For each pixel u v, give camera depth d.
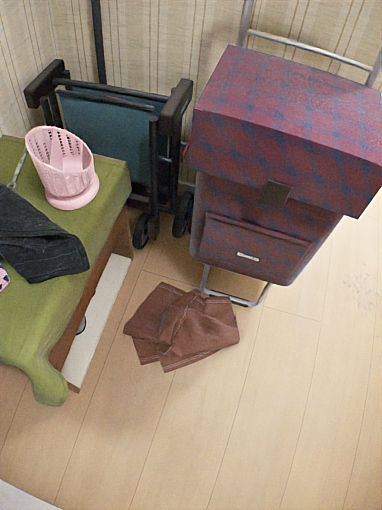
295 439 0.873
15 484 0.735
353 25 0.599
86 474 0.781
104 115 0.793
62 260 0.581
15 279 0.562
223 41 0.731
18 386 0.880
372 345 1.027
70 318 0.619
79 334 0.915
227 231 0.749
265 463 0.835
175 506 0.760
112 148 0.883
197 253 0.888
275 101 0.518
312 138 0.488
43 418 0.845
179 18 0.705
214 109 0.500
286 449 0.858
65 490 0.750
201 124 0.516
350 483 0.804
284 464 0.835
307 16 0.619
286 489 0.797
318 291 1.110
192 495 0.779
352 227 1.251
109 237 0.783
